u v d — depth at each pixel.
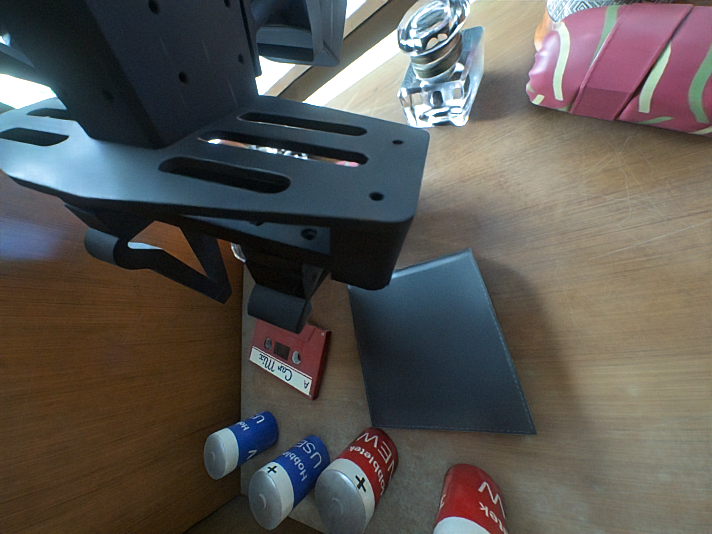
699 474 0.085
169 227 0.229
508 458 0.123
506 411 0.115
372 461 0.131
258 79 0.334
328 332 0.199
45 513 0.121
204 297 0.243
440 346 0.138
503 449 0.125
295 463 0.156
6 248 0.135
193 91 0.053
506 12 0.174
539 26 0.153
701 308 0.095
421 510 0.139
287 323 0.071
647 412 0.098
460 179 0.169
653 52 0.085
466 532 0.087
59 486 0.129
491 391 0.120
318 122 0.062
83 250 0.168
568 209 0.130
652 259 0.108
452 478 0.123
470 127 0.172
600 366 0.111
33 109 0.072
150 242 0.210
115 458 0.155
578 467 0.107
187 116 0.054
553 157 0.139
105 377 0.162
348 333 0.194
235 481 0.222
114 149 0.051
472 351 0.128
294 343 0.213
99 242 0.086
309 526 0.177
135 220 0.089
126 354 0.176
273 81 0.307
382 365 0.155
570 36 0.102
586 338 0.116
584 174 0.129
